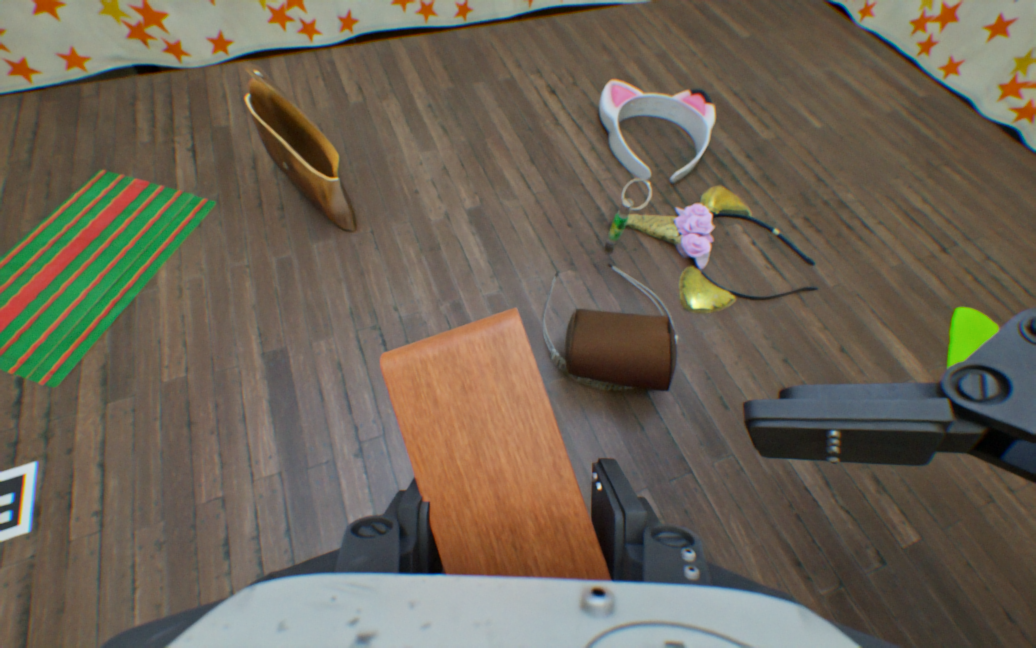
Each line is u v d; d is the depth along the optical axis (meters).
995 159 0.643
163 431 0.392
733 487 0.395
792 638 0.061
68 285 0.456
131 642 0.079
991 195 0.604
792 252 0.534
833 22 0.816
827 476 0.404
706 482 0.395
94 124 0.578
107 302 0.450
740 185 0.587
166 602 0.331
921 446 0.107
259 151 0.570
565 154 0.599
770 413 0.115
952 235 0.563
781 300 0.498
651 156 0.606
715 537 0.373
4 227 0.490
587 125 0.632
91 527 0.352
